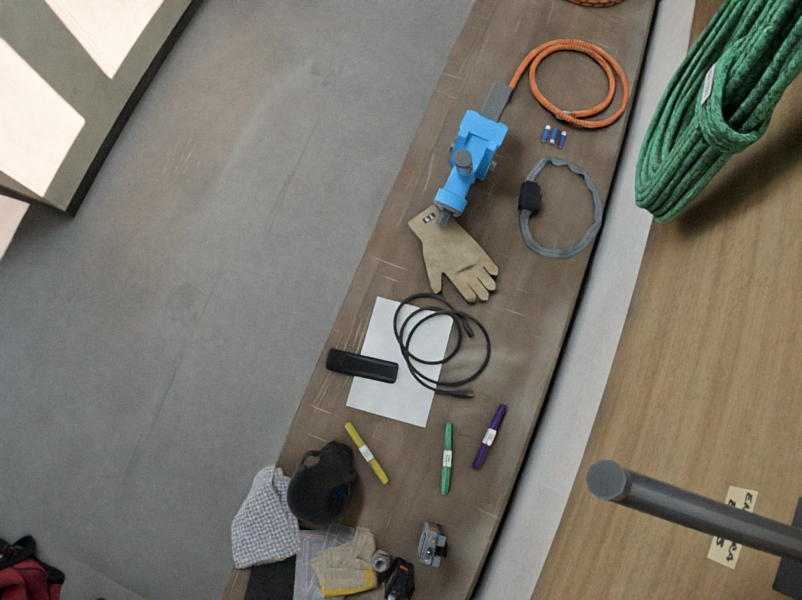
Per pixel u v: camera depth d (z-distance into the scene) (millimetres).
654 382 583
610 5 1264
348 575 949
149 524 1688
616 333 832
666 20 1176
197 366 1809
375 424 1044
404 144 1989
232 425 1764
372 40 2100
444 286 1104
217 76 2071
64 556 1657
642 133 1095
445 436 1022
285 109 2029
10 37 1309
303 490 900
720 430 412
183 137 2009
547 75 1219
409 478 1020
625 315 820
